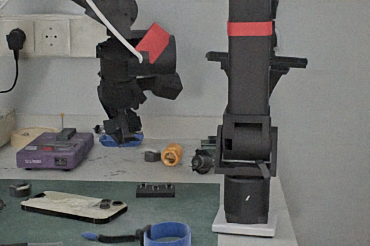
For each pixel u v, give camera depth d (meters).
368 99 1.289
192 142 1.273
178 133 1.300
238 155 0.794
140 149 1.217
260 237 0.775
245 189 0.774
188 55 1.301
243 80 0.766
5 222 0.823
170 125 1.298
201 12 1.279
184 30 1.290
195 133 1.297
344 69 1.280
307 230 1.362
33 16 1.278
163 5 1.283
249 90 0.768
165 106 1.329
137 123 0.966
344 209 1.345
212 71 1.304
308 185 1.340
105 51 0.916
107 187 0.971
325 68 1.283
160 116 1.296
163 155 1.084
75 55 1.288
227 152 0.793
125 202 0.901
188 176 1.036
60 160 1.049
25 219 0.834
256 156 0.790
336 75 1.284
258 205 0.781
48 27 1.268
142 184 0.939
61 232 0.788
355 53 1.271
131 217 0.840
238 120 0.777
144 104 1.332
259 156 0.789
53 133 1.201
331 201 1.343
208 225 0.810
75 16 1.271
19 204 0.894
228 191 0.789
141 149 1.217
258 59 0.756
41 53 1.284
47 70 1.333
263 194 0.782
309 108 1.304
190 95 1.319
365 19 1.255
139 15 1.291
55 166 1.058
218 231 0.783
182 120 1.293
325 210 1.349
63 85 1.337
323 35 1.269
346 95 1.291
